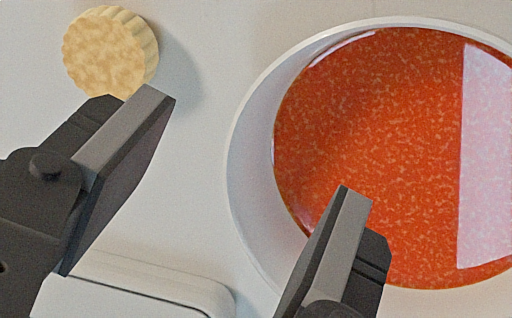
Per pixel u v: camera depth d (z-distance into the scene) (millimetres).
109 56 451
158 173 493
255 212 428
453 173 414
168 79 471
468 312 421
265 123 423
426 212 425
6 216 140
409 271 439
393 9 425
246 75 458
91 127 177
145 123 177
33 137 508
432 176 418
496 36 361
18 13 482
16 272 124
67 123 175
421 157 416
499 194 412
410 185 422
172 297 487
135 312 498
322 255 163
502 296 416
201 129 476
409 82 405
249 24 448
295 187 440
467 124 404
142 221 507
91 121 178
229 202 415
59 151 167
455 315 423
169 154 487
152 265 506
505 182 409
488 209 416
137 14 463
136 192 502
